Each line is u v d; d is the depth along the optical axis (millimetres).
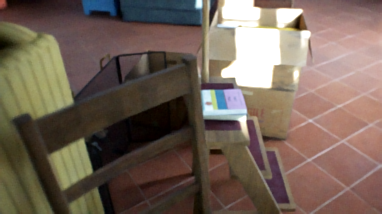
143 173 1737
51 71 746
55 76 763
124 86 662
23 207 703
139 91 688
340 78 2573
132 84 672
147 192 1628
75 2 4400
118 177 1716
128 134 1889
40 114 725
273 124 1916
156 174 1730
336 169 1745
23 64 657
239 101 1160
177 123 2008
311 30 3434
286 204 1316
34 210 742
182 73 737
